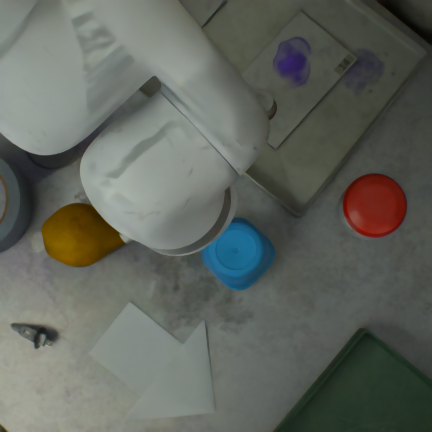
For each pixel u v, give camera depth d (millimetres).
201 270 829
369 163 829
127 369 820
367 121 832
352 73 839
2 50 417
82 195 849
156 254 835
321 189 808
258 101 505
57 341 831
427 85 834
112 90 450
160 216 485
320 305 814
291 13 853
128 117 499
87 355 827
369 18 845
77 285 837
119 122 499
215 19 859
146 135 485
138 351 821
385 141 830
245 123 489
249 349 815
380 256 816
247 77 842
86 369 825
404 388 793
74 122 450
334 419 795
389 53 839
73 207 798
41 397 825
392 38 841
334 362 781
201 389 811
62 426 819
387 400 793
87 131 465
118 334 825
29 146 461
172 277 830
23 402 826
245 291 823
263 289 821
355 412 795
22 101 435
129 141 485
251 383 810
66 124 449
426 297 806
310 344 810
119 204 481
